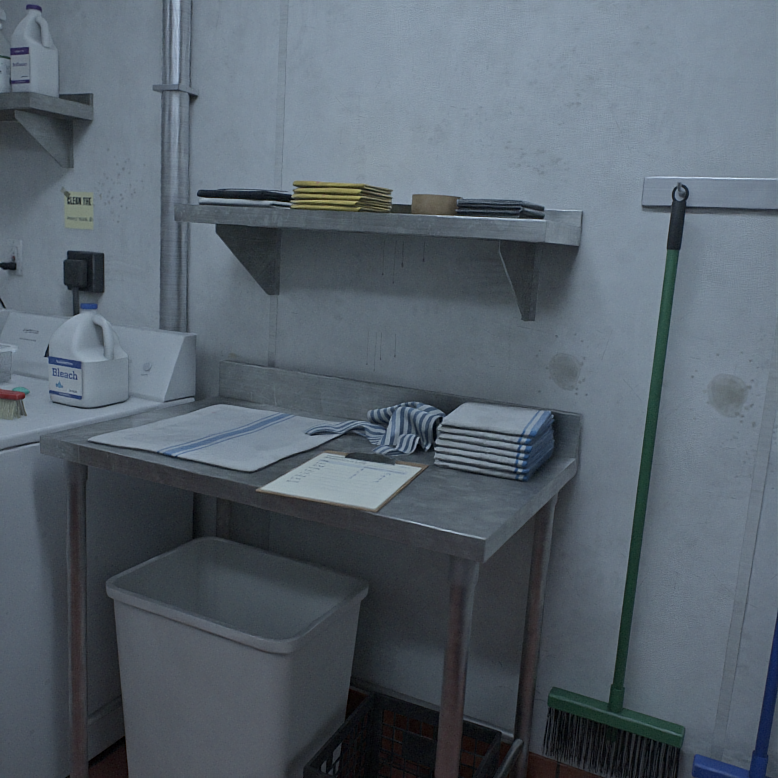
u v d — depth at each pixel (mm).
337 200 1707
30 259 2490
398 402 1920
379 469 1546
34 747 1812
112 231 2318
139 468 1534
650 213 1636
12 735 1751
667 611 1732
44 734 1834
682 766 1763
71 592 1719
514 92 1729
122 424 1788
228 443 1669
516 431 1528
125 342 2151
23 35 2156
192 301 2217
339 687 1846
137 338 2139
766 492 1608
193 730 1739
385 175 1896
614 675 1750
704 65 1553
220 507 2160
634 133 1629
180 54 2050
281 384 2070
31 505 1711
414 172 1861
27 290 2516
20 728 1768
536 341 1783
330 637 1751
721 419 1628
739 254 1570
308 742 1751
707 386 1631
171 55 2044
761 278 1558
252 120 2046
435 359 1902
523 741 1840
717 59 1541
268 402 2097
